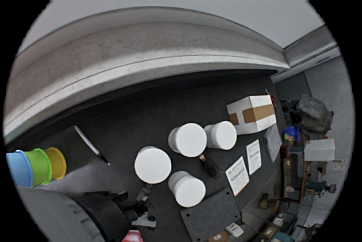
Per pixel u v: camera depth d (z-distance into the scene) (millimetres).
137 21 174
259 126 304
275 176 1900
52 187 171
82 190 215
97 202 81
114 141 277
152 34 186
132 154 288
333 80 670
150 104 325
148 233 250
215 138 286
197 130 266
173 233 275
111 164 263
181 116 351
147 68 172
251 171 421
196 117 367
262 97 335
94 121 264
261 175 447
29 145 148
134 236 172
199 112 373
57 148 206
